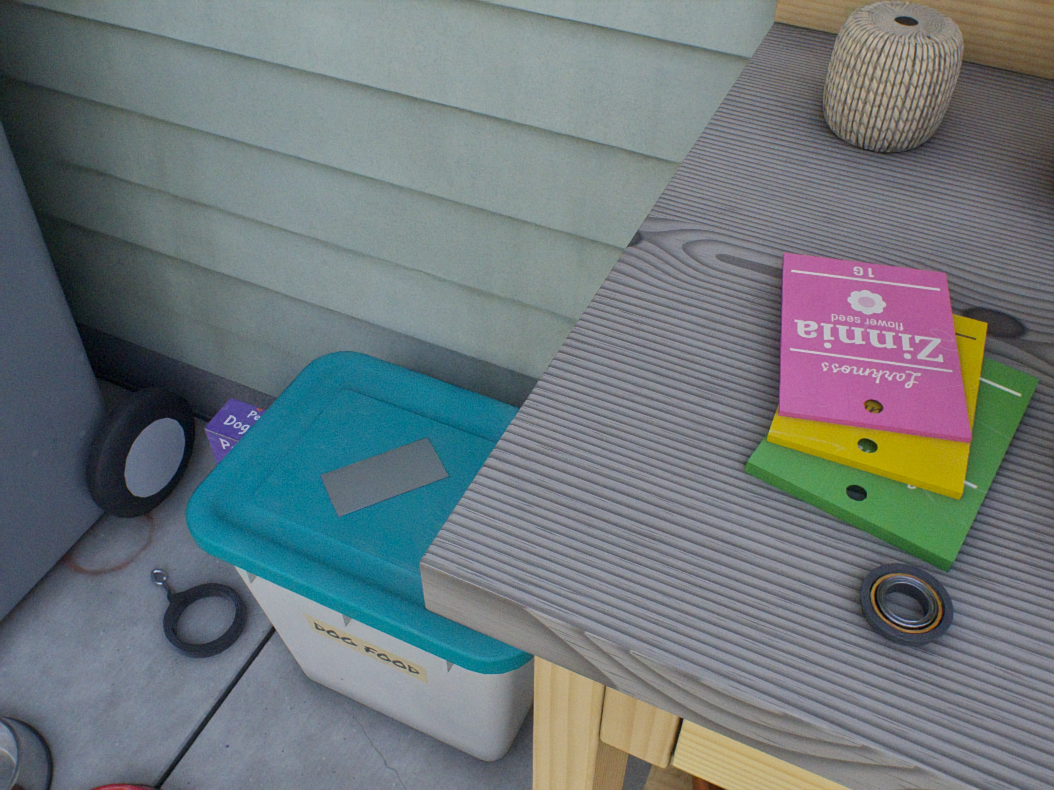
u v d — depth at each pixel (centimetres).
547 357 115.5
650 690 37.3
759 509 40.5
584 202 97.8
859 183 57.3
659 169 92.0
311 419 111.2
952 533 38.8
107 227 137.6
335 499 102.6
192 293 139.8
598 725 49.6
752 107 63.4
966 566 38.5
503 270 109.0
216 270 132.6
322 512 101.6
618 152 92.9
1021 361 46.7
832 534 39.6
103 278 147.2
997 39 66.0
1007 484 41.4
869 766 34.1
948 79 56.2
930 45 54.8
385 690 116.1
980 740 33.5
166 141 120.5
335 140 107.0
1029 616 36.9
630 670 37.0
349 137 106.0
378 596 94.0
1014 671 35.3
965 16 65.9
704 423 43.9
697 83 84.2
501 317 115.0
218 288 136.6
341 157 108.1
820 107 63.5
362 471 105.3
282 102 107.2
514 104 93.3
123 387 167.5
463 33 91.2
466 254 110.0
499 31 89.5
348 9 95.1
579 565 38.6
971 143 60.5
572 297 107.0
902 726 33.8
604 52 86.3
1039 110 63.5
